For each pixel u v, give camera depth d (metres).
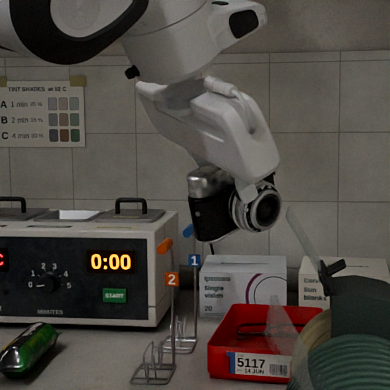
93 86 1.662
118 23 0.588
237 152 0.640
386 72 1.567
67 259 1.355
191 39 0.641
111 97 1.659
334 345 0.596
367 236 1.614
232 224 0.772
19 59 1.679
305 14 1.584
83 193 1.695
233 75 1.614
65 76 1.668
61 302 1.367
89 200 1.695
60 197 1.704
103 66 1.653
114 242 1.339
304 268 1.464
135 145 1.664
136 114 1.655
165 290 1.431
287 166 1.621
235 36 0.671
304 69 1.590
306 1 1.581
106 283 1.350
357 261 1.524
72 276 1.358
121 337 1.333
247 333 1.272
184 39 0.638
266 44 1.603
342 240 1.623
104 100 1.662
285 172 1.623
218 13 0.655
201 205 0.745
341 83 1.583
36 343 1.176
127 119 1.659
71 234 1.349
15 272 1.373
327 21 1.579
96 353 1.250
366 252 1.618
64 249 1.354
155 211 1.516
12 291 1.378
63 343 1.305
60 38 0.572
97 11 0.579
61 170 1.696
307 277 1.416
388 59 1.563
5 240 1.368
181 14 0.630
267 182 0.754
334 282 0.713
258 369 1.108
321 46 1.587
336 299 0.662
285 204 1.631
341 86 1.584
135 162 1.669
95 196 1.692
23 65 1.679
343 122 1.592
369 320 0.660
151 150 1.660
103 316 1.359
